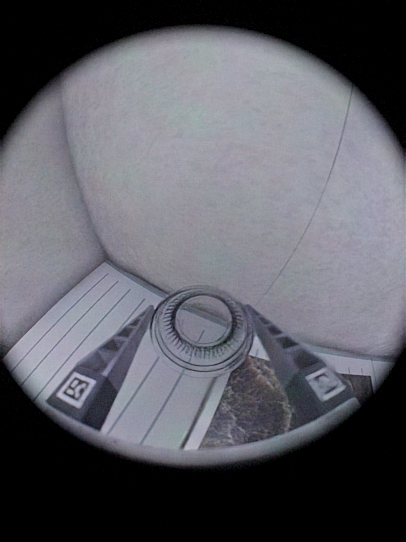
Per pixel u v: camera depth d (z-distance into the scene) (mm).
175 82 60
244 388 133
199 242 157
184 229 155
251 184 96
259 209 105
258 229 116
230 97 59
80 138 131
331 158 55
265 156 78
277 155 73
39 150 105
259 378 143
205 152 94
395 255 51
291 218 95
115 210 196
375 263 67
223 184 106
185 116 79
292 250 111
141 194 151
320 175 66
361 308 96
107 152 131
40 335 135
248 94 53
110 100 81
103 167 150
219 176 103
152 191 142
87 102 86
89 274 290
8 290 104
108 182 164
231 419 96
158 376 145
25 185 108
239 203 110
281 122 57
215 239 145
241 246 135
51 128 103
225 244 143
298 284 128
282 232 106
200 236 151
